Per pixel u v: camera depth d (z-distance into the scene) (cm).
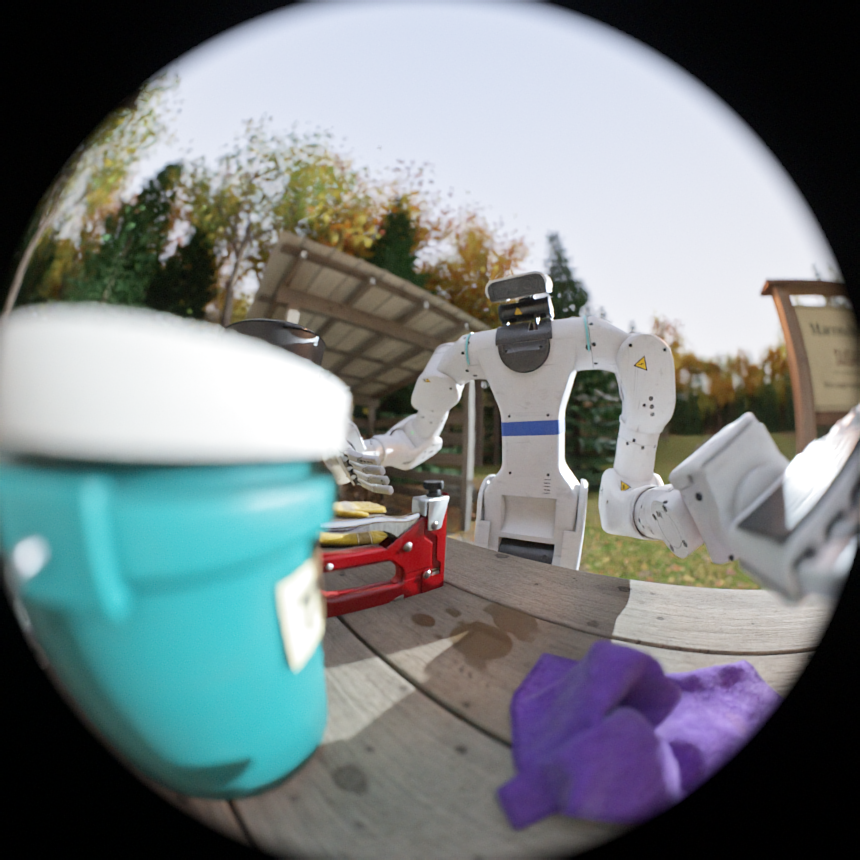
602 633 18.2
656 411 36.1
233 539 5.4
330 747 8.3
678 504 19.3
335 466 61.1
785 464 7.0
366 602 25.3
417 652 18.7
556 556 45.5
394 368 382.8
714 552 12.8
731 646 8.6
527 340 46.6
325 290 201.4
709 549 13.6
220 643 5.2
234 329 25.4
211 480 5.7
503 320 52.9
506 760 7.5
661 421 36.5
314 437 8.1
